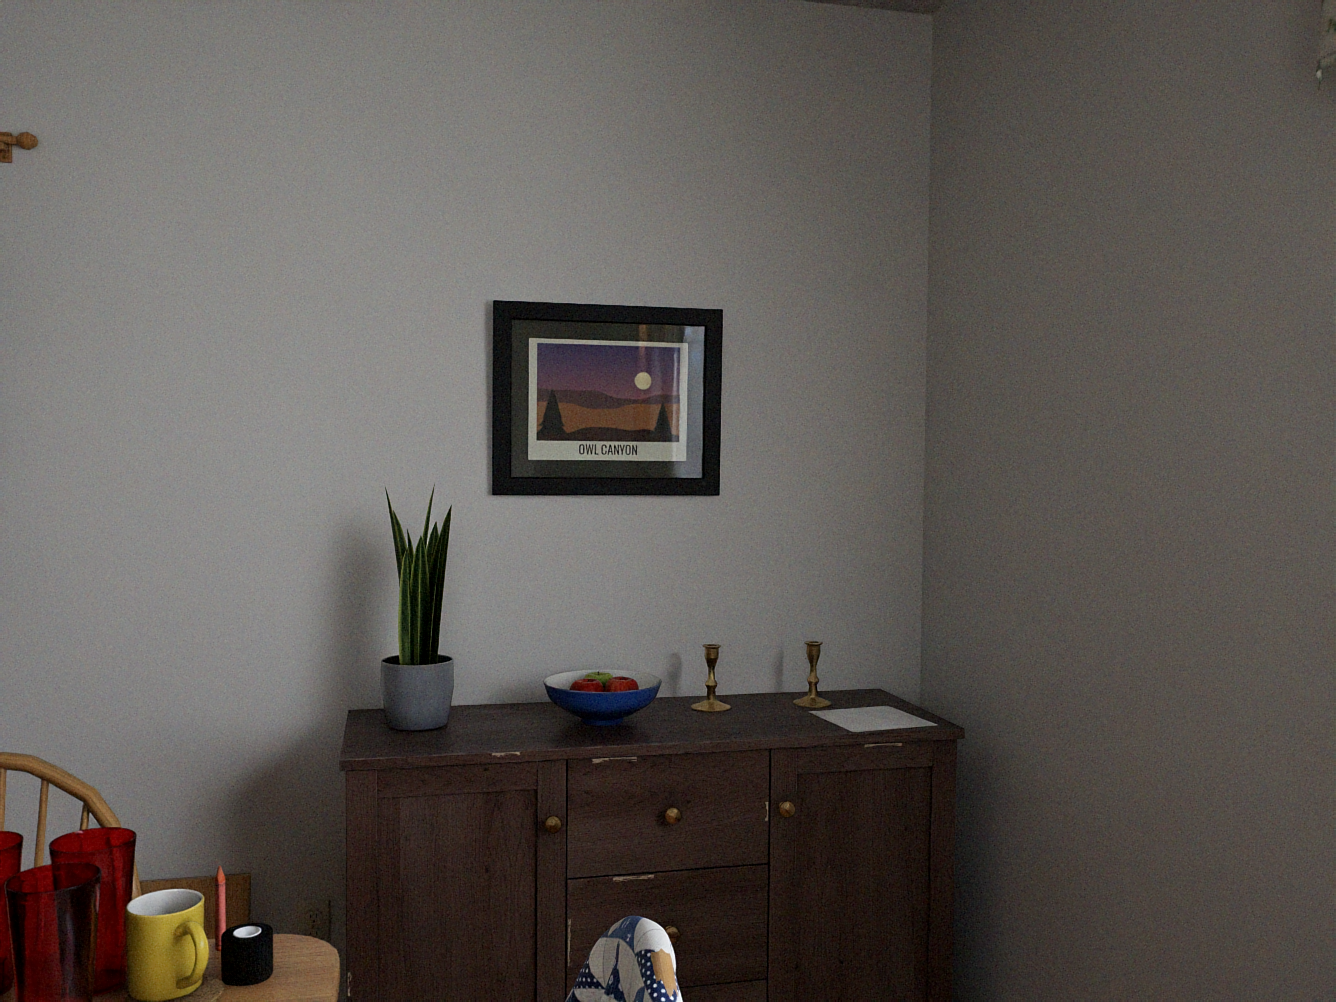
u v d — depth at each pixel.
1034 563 2.345
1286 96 1.682
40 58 2.343
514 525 2.606
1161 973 1.959
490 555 2.597
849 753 2.347
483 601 2.598
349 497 2.520
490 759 2.166
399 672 2.308
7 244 2.344
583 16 2.592
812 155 2.730
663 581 2.692
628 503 2.665
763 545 2.745
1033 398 2.348
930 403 2.798
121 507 2.415
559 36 2.581
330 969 1.329
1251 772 1.753
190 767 2.469
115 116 2.379
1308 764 1.643
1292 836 1.673
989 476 2.522
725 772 2.287
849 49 2.740
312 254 2.480
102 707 2.423
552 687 2.353
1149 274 1.987
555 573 2.633
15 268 2.349
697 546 2.707
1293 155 1.669
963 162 2.634
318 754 2.529
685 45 2.648
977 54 2.570
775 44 2.698
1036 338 2.337
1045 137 2.303
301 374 2.486
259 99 2.442
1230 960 1.797
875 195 2.771
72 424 2.386
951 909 2.415
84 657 2.411
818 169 2.735
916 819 2.396
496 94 2.555
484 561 2.594
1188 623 1.891
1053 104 2.275
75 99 2.361
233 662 2.480
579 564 2.644
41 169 2.352
